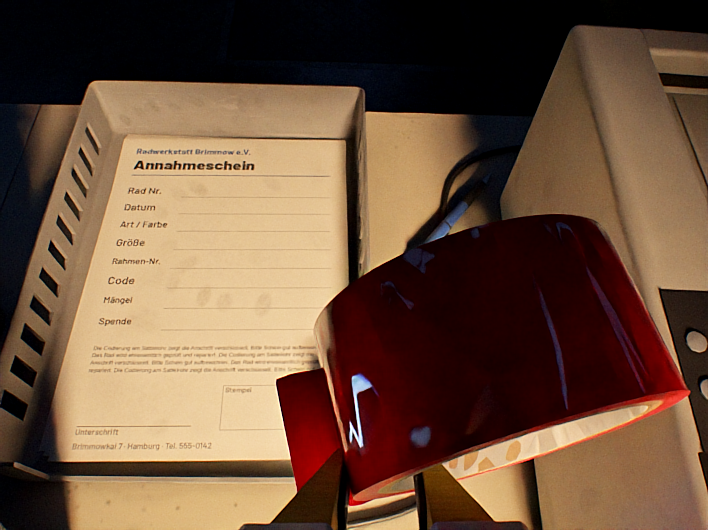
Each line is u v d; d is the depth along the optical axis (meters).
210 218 0.512
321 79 1.722
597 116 0.334
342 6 1.914
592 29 0.371
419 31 1.865
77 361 0.437
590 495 0.316
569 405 0.127
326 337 0.168
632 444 0.274
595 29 0.372
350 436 0.156
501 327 0.136
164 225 0.506
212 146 0.556
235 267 0.487
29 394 0.410
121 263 0.484
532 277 0.141
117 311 0.460
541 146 0.423
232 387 0.432
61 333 0.452
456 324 0.139
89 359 0.438
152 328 0.454
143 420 0.416
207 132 0.567
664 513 0.244
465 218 0.534
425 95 1.705
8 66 1.697
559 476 0.360
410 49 1.815
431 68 1.770
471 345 0.136
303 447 0.208
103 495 0.395
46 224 0.437
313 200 0.527
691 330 0.258
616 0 2.007
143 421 0.415
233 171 0.541
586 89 0.349
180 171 0.538
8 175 0.537
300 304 0.471
